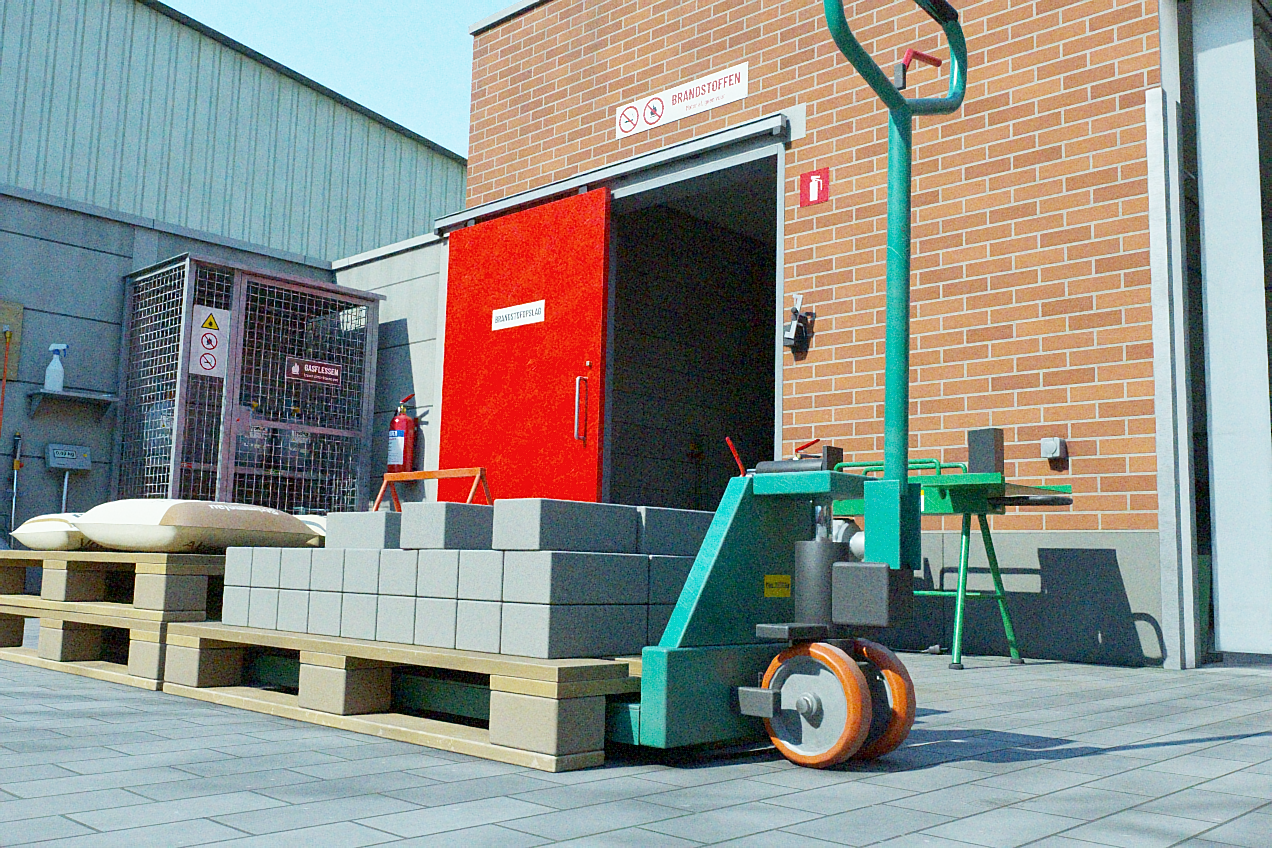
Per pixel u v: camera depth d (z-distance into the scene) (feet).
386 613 6.568
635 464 24.142
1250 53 19.503
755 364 27.404
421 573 6.384
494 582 5.950
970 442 12.625
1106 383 13.294
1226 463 23.754
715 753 5.878
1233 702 9.102
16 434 20.212
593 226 19.270
